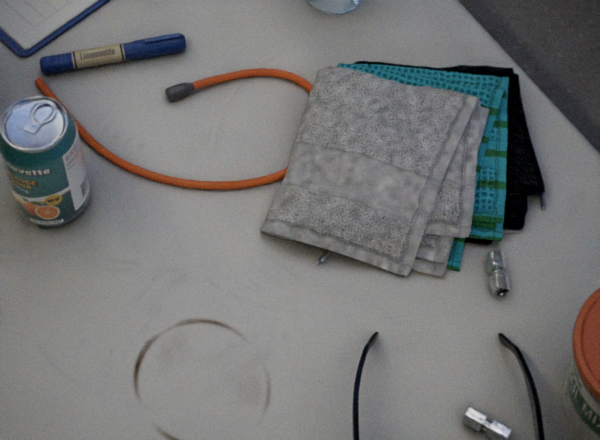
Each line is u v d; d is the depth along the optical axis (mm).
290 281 1171
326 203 1173
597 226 1200
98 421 1102
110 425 1100
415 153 1181
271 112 1266
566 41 2267
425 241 1171
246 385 1119
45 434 1096
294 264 1180
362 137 1187
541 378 1122
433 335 1143
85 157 1239
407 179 1170
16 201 1177
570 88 2215
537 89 1283
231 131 1255
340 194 1172
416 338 1141
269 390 1116
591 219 1204
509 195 1201
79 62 1281
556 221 1203
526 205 1199
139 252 1186
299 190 1185
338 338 1141
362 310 1156
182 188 1221
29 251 1187
